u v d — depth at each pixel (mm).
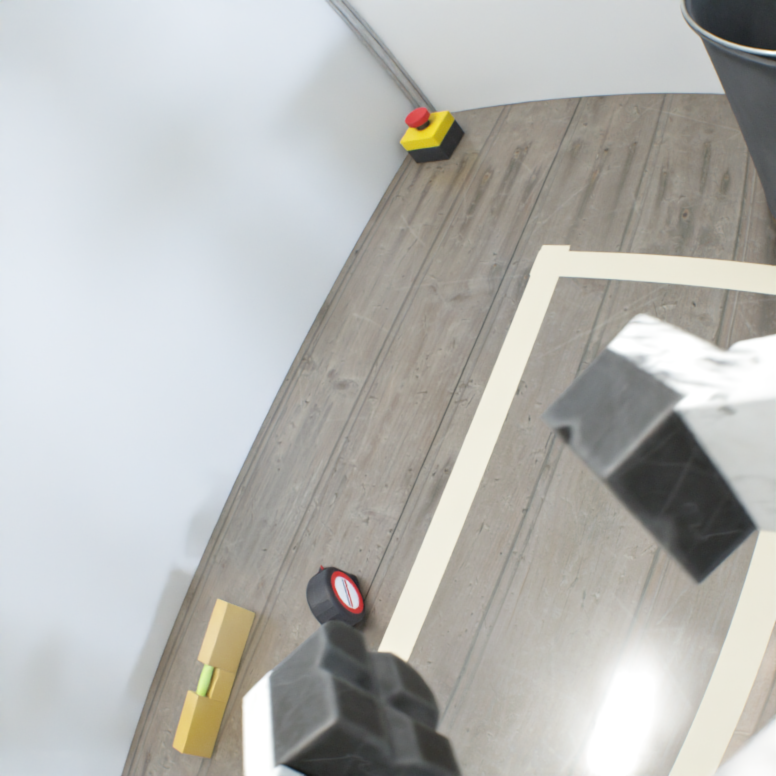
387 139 994
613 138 802
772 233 614
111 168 651
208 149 752
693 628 506
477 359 756
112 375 720
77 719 720
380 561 706
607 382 58
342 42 871
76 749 717
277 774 55
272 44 776
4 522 624
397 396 798
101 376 708
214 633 724
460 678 599
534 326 733
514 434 686
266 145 821
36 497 658
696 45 674
